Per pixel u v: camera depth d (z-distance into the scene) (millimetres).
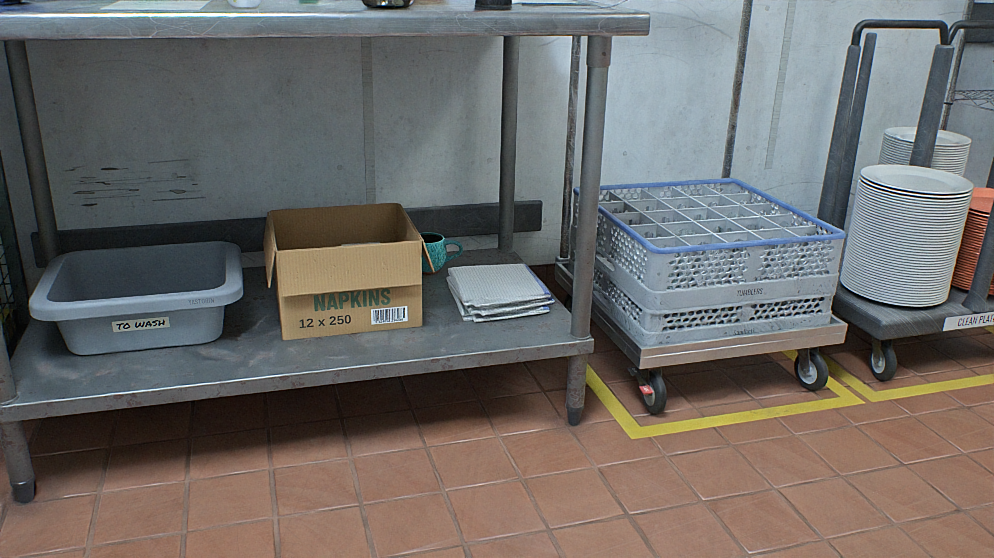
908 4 2511
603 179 2428
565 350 1799
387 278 1758
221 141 2081
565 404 1890
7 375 1489
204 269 1934
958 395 2072
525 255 2444
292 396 1986
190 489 1642
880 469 1772
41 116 1943
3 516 1552
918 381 2134
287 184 2168
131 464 1713
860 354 2268
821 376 2026
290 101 2095
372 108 2158
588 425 1896
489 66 2209
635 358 1886
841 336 2013
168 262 1908
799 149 2587
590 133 1642
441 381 2070
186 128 2046
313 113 2122
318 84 2099
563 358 2201
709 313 1904
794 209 2110
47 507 1577
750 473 1744
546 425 1896
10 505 1575
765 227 2222
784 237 1999
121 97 1978
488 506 1620
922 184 2068
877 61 2553
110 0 1468
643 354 1860
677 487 1693
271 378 1624
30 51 1888
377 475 1704
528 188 2370
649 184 2290
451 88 2201
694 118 2442
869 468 1773
